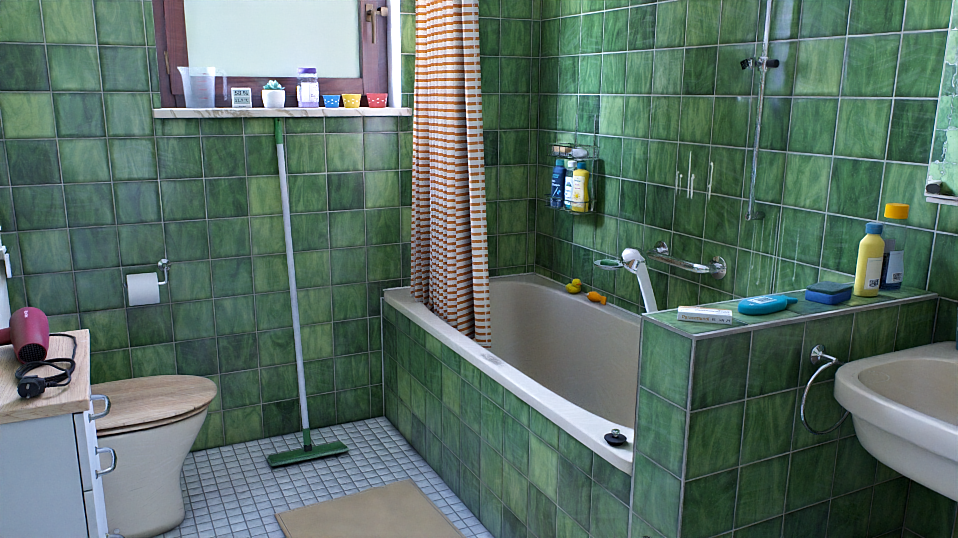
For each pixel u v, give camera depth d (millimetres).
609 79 2866
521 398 2159
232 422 3036
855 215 1986
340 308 3134
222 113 2731
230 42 2886
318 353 3135
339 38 3063
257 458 2945
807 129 2092
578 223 3150
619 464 1759
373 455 2974
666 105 2596
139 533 2393
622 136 2833
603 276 3028
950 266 1774
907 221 1859
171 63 2777
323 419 3208
